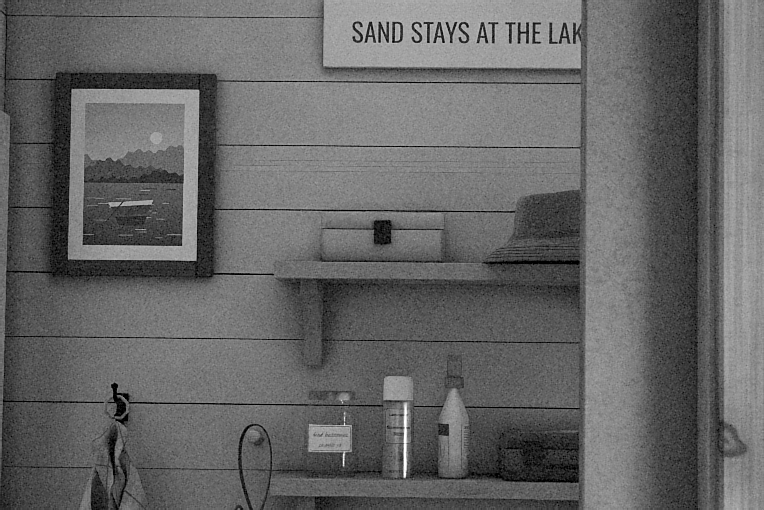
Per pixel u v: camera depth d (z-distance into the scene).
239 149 3.318
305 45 3.326
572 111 3.301
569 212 3.037
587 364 1.308
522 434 3.100
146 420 3.291
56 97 3.310
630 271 1.312
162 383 3.294
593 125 1.319
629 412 1.305
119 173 3.302
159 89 3.308
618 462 1.303
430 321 3.285
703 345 1.270
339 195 3.306
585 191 1.317
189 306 3.302
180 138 3.302
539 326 3.278
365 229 3.134
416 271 3.100
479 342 3.280
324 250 3.134
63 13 3.345
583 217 1.317
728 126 1.238
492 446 3.267
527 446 3.088
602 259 1.313
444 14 3.299
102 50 3.338
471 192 3.298
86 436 3.293
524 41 3.292
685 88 1.319
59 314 3.309
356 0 3.306
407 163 3.305
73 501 3.286
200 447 3.285
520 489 3.070
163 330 3.300
